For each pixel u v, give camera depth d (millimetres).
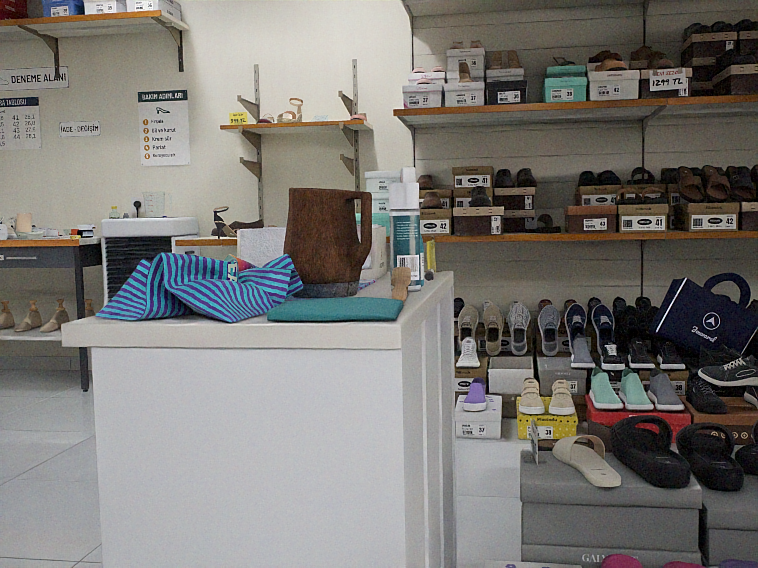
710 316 3374
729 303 3381
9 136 4720
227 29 4455
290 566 1050
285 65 4421
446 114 3764
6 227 4231
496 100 3635
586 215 3604
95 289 4730
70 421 3569
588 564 1534
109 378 1066
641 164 4161
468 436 3175
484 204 3685
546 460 1676
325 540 1038
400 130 4354
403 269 1342
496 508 2420
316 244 1258
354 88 4360
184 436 1056
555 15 4160
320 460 1029
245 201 4532
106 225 4242
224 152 4524
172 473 1064
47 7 4252
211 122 4520
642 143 4149
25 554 2156
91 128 4633
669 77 3487
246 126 4182
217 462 1052
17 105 4693
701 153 4109
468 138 4291
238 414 1041
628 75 3510
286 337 1017
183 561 1074
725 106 3676
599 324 3716
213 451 1052
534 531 1550
